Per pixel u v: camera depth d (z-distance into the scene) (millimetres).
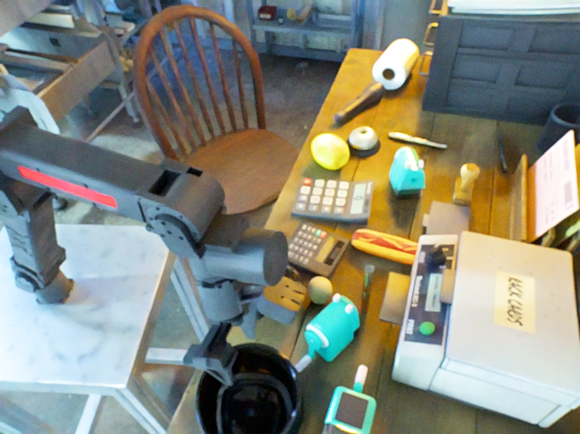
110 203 478
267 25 2496
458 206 910
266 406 686
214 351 510
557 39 931
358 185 961
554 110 1034
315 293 762
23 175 503
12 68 1890
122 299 843
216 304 526
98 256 916
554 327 595
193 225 438
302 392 703
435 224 884
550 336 588
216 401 691
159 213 445
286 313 504
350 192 956
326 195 956
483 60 999
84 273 890
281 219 942
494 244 688
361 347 744
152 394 847
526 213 821
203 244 472
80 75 1536
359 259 860
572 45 931
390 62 1164
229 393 703
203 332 1257
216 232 480
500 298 628
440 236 735
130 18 2294
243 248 467
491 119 1103
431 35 2037
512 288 637
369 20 2528
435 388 661
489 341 589
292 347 753
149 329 830
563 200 765
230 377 561
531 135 1054
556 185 805
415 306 662
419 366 627
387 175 1004
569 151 814
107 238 946
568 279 640
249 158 1575
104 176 463
